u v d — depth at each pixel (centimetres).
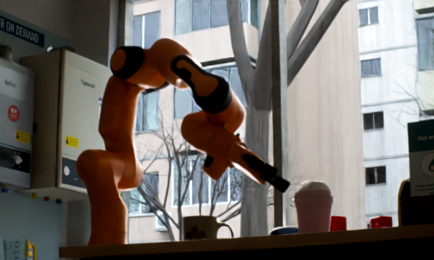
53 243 473.0
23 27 471.0
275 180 236.5
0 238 437.2
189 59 252.9
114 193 270.2
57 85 449.4
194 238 245.5
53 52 455.2
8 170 426.5
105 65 497.3
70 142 447.4
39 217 465.5
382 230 172.5
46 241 468.1
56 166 470.9
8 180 425.6
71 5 514.1
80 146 454.4
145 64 269.2
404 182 180.8
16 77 439.2
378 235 172.7
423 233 168.4
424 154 178.4
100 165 266.8
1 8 459.9
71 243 484.4
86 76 465.5
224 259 192.7
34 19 483.1
